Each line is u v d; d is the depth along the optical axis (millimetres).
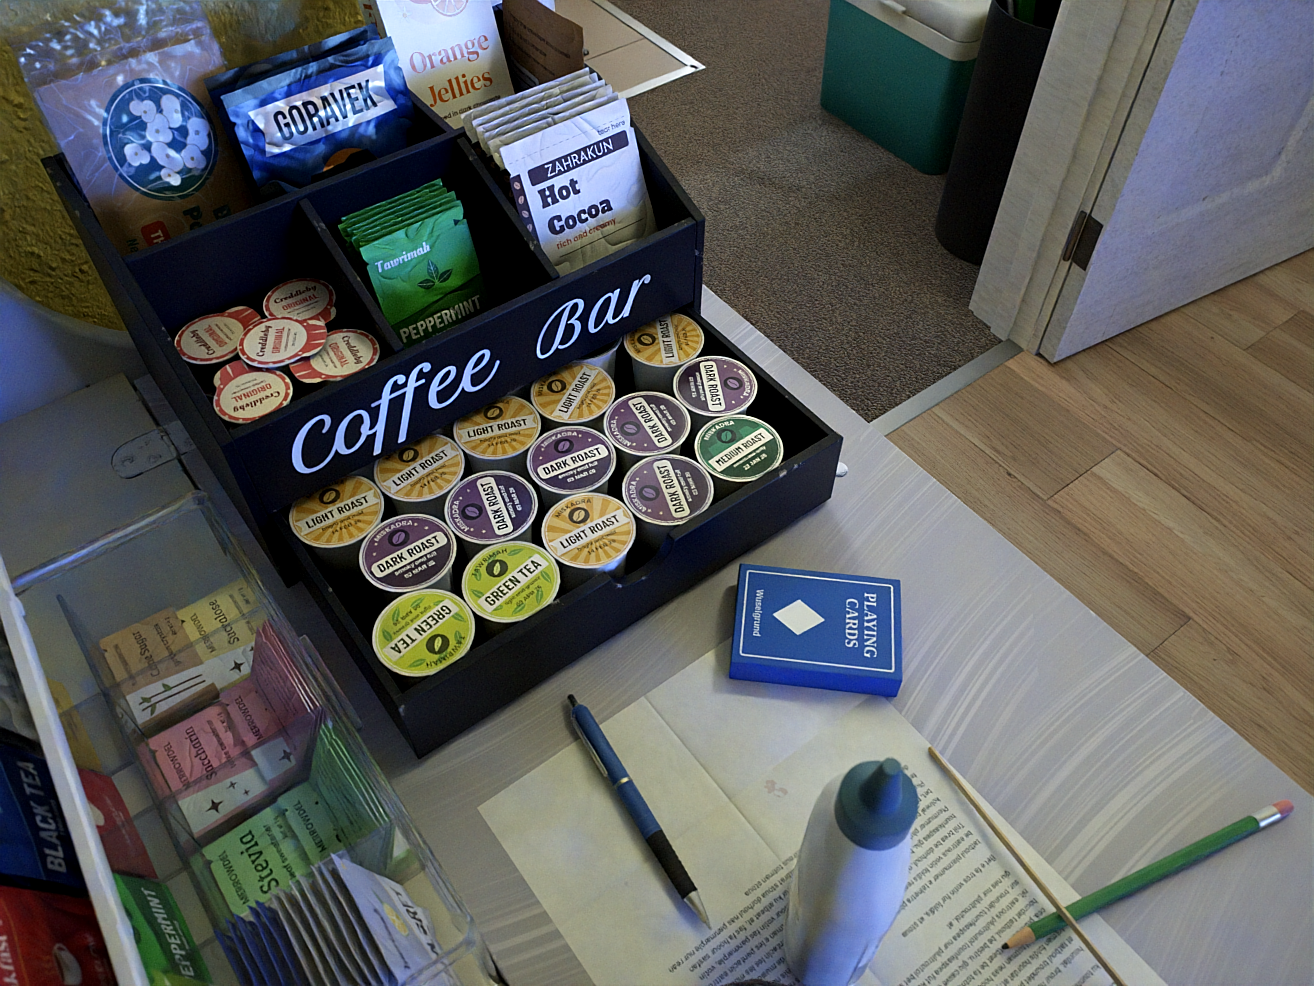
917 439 1717
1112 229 1602
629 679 586
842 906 406
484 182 616
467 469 663
